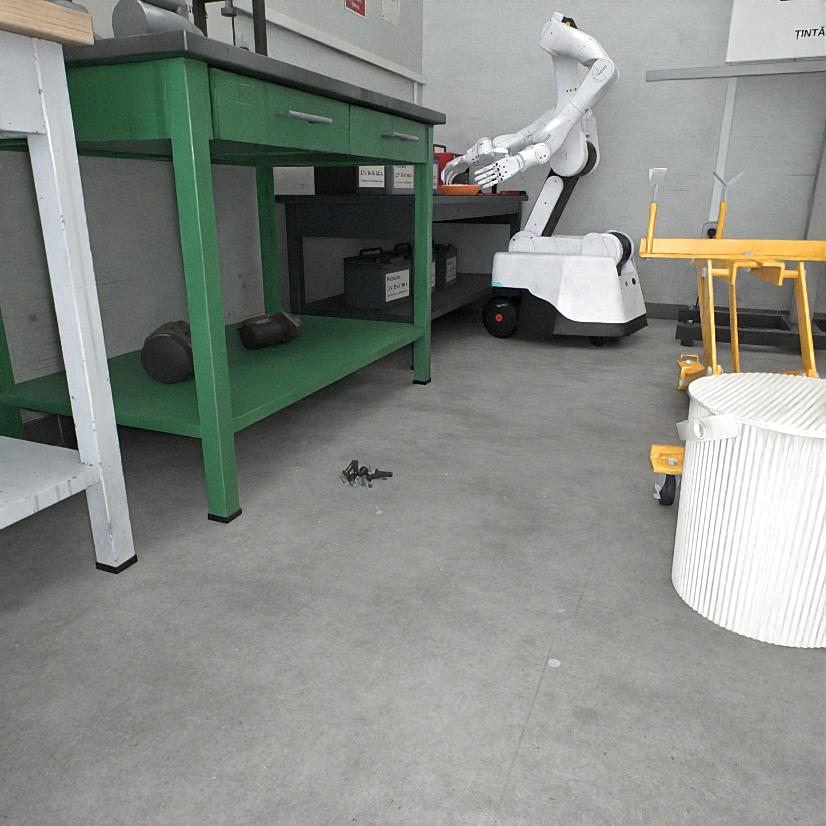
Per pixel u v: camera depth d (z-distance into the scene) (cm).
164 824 68.7
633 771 75.2
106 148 151.9
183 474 154.4
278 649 95.2
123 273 185.9
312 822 69.0
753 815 70.0
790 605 94.0
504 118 350.6
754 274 171.1
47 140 92.3
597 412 199.4
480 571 115.1
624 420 192.4
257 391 148.9
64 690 87.2
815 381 107.8
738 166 316.6
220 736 79.9
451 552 121.2
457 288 313.3
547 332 282.5
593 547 123.0
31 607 104.7
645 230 340.2
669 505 139.8
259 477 152.9
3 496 97.0
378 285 252.9
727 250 163.7
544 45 253.9
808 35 253.9
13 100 87.0
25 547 122.4
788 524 90.4
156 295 198.6
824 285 317.2
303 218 247.3
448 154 326.8
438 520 133.0
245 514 135.3
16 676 89.7
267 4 230.2
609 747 78.5
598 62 244.0
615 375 240.4
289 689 87.5
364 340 201.2
